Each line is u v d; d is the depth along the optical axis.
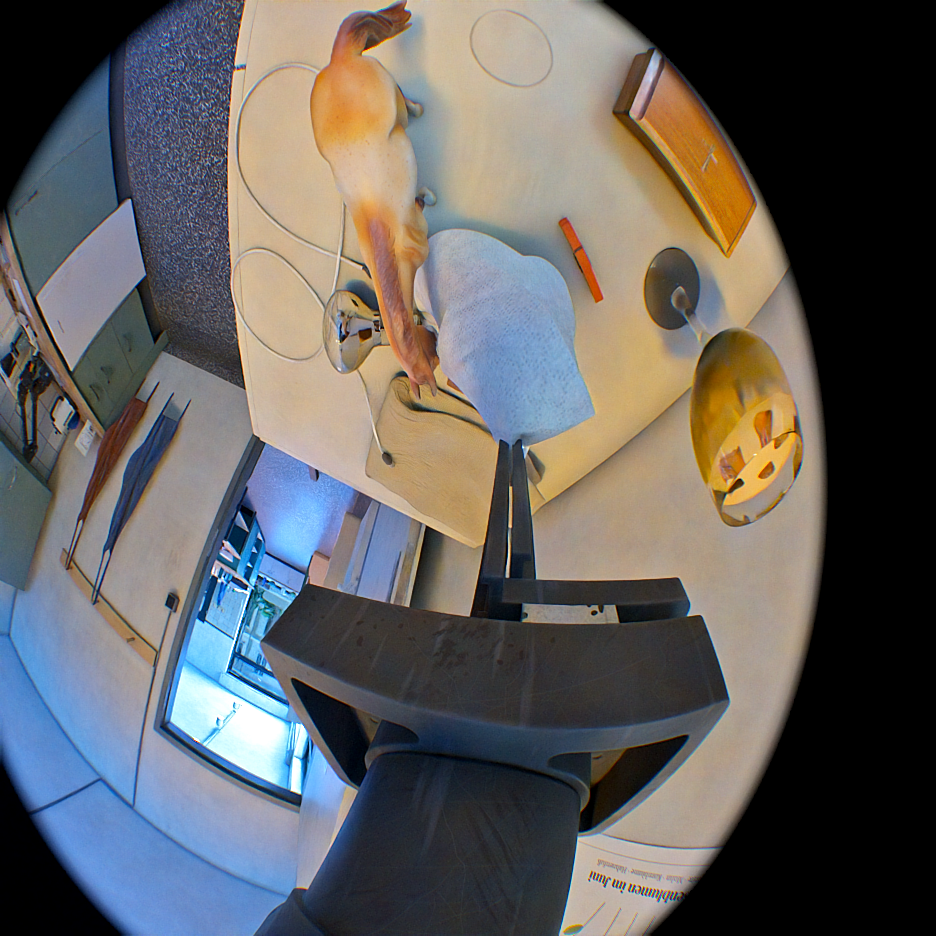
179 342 1.769
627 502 0.274
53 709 0.548
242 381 1.869
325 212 0.222
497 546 0.061
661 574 0.193
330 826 0.473
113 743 0.763
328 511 3.318
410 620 0.052
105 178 0.454
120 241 0.832
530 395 0.108
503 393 0.117
